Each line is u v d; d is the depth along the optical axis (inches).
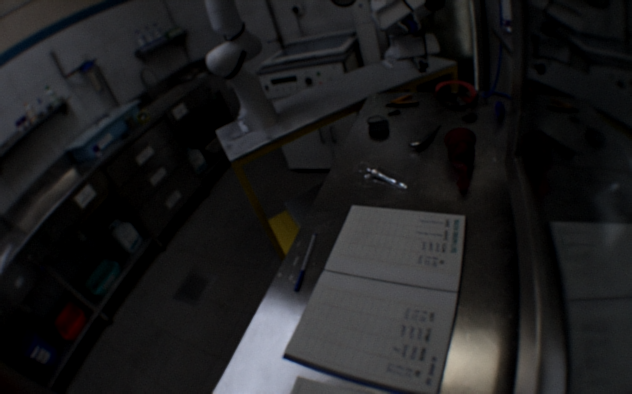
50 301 68.59
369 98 44.40
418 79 49.14
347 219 25.61
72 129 74.73
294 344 18.26
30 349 46.52
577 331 10.03
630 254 10.89
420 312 17.38
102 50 79.07
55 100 64.26
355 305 19.25
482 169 25.84
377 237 23.15
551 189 17.25
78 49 70.96
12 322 55.24
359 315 18.60
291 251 25.36
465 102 36.17
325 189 30.40
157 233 82.96
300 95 55.80
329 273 22.02
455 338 15.71
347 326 18.24
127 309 71.46
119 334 65.18
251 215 87.38
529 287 12.00
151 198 80.51
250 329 20.54
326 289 20.91
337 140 81.27
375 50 68.57
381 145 33.60
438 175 27.10
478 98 33.80
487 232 20.60
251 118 47.17
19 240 48.72
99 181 64.97
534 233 13.17
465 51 73.54
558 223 15.11
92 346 63.60
